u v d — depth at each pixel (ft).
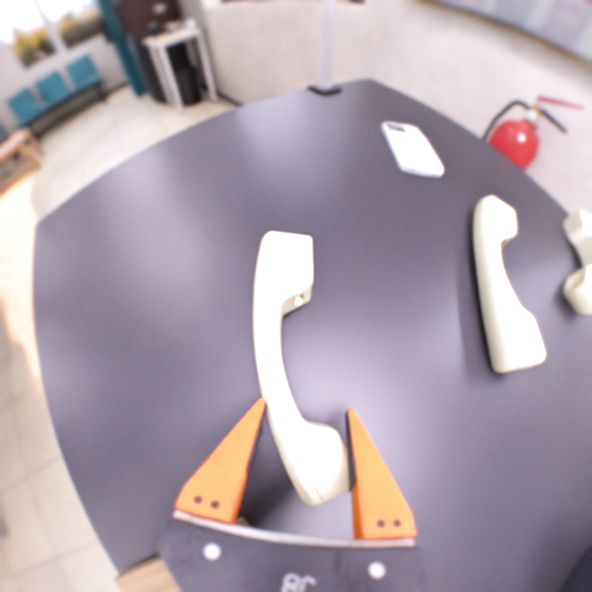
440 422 0.606
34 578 1.511
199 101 6.636
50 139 7.473
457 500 0.496
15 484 2.168
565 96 0.979
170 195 1.015
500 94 1.440
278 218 0.923
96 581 1.699
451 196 0.987
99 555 1.900
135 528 0.479
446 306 0.759
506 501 0.466
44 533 1.900
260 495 0.546
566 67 0.840
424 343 0.710
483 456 0.544
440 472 0.542
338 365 0.696
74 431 0.596
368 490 0.325
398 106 1.411
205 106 6.530
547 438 0.529
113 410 0.636
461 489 0.510
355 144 1.146
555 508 0.416
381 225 0.903
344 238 0.878
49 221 1.035
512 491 0.477
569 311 0.722
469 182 1.043
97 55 7.039
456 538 0.442
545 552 0.356
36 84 6.001
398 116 1.330
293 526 0.504
